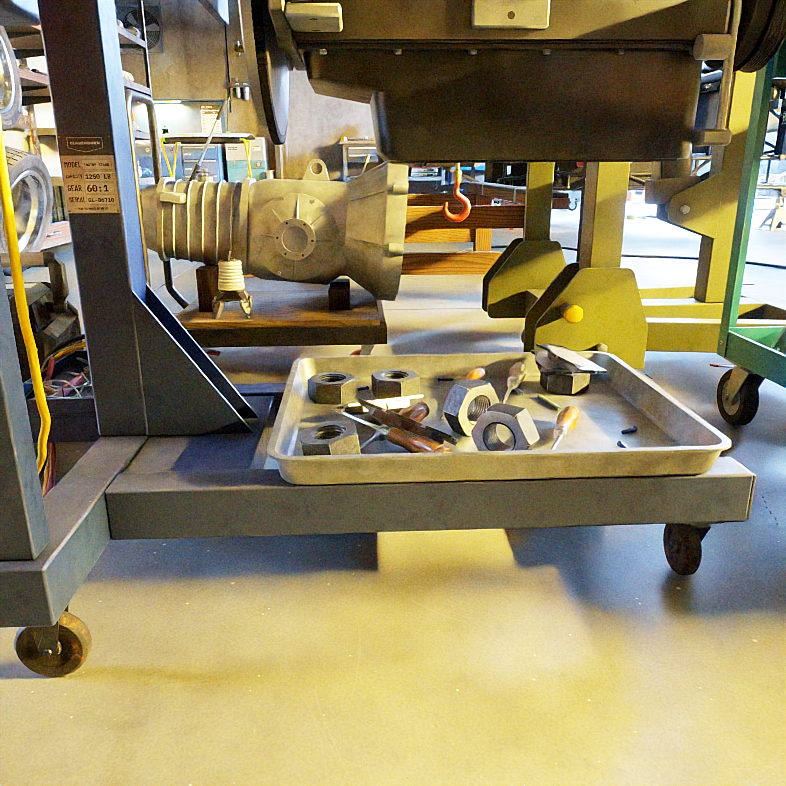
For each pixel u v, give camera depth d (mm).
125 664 828
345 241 1918
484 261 2870
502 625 893
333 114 10284
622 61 857
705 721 737
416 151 882
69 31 880
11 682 800
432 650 848
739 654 837
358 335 1875
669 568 1016
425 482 892
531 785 663
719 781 665
